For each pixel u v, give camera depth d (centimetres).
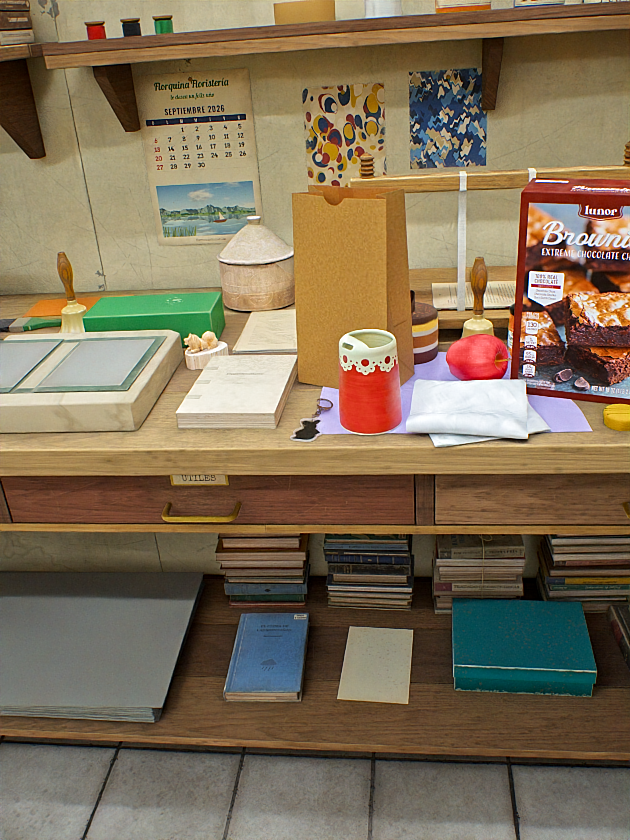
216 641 171.2
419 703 152.0
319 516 112.8
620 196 94.6
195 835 152.4
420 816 152.8
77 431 110.1
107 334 131.7
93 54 132.1
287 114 150.0
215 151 154.4
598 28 122.5
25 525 119.2
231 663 161.0
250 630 169.4
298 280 113.3
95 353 123.5
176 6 143.2
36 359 123.0
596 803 152.5
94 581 186.7
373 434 103.2
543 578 170.0
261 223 160.0
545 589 172.3
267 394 111.3
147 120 152.9
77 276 169.8
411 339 116.7
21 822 157.3
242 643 166.0
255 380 116.0
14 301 167.8
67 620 174.8
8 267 170.4
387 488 109.4
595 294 101.0
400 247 109.8
